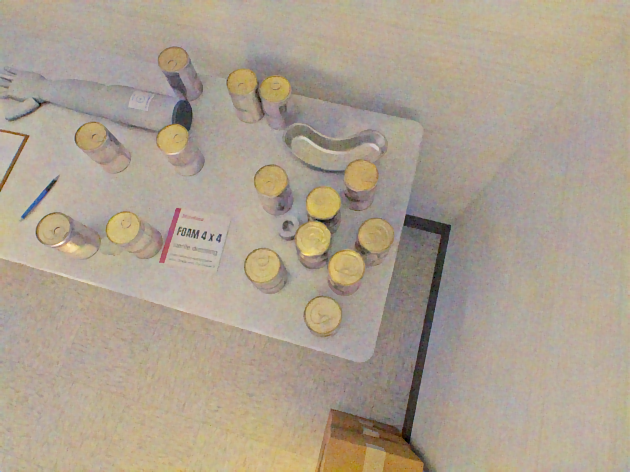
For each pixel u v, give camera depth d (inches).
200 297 34.09
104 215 36.70
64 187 37.71
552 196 29.94
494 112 36.43
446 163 46.51
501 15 27.40
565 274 25.26
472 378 36.56
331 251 34.95
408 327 61.90
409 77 35.27
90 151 34.07
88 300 64.84
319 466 45.99
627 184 21.39
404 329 61.82
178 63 36.49
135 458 57.56
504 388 29.61
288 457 56.96
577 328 22.51
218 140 38.71
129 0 35.94
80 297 65.04
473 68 32.36
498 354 32.24
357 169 32.64
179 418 58.99
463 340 41.95
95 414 59.54
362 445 39.18
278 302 33.74
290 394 59.50
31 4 40.29
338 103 41.56
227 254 35.17
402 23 30.22
